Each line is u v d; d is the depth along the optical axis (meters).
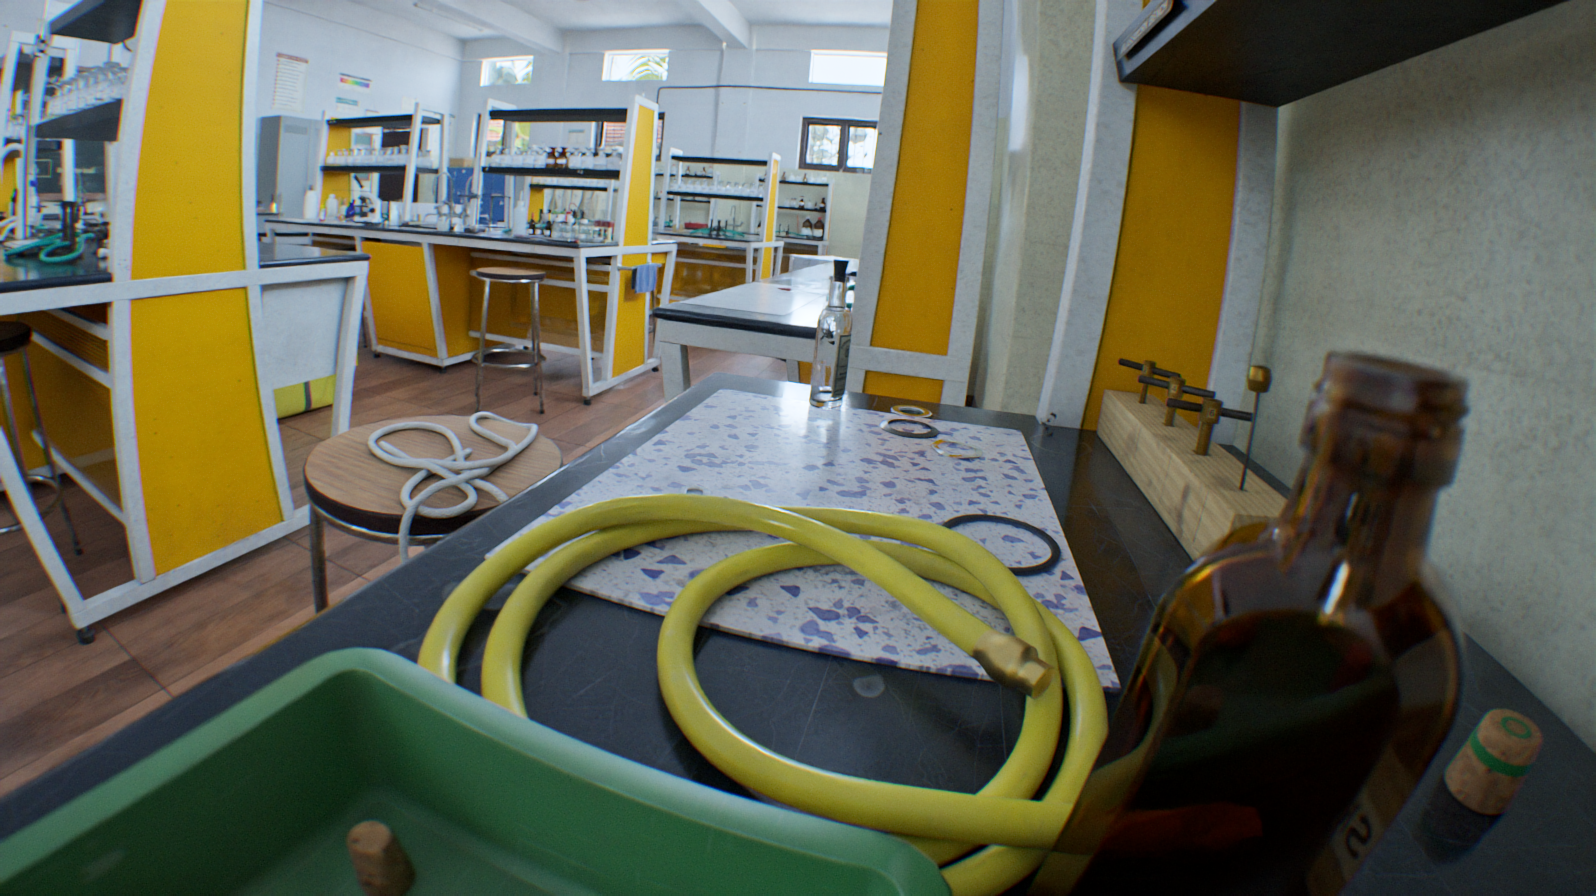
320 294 1.565
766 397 0.602
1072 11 0.748
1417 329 0.311
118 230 0.943
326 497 0.578
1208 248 0.530
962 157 0.975
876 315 1.041
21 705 0.604
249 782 0.100
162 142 1.018
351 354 1.653
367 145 7.817
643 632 0.241
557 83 8.925
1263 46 0.354
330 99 7.058
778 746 0.183
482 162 3.445
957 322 1.000
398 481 0.647
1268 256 0.545
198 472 1.175
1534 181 0.204
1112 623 0.255
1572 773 0.087
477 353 2.930
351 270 1.622
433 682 0.139
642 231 3.475
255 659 0.174
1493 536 0.210
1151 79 0.498
